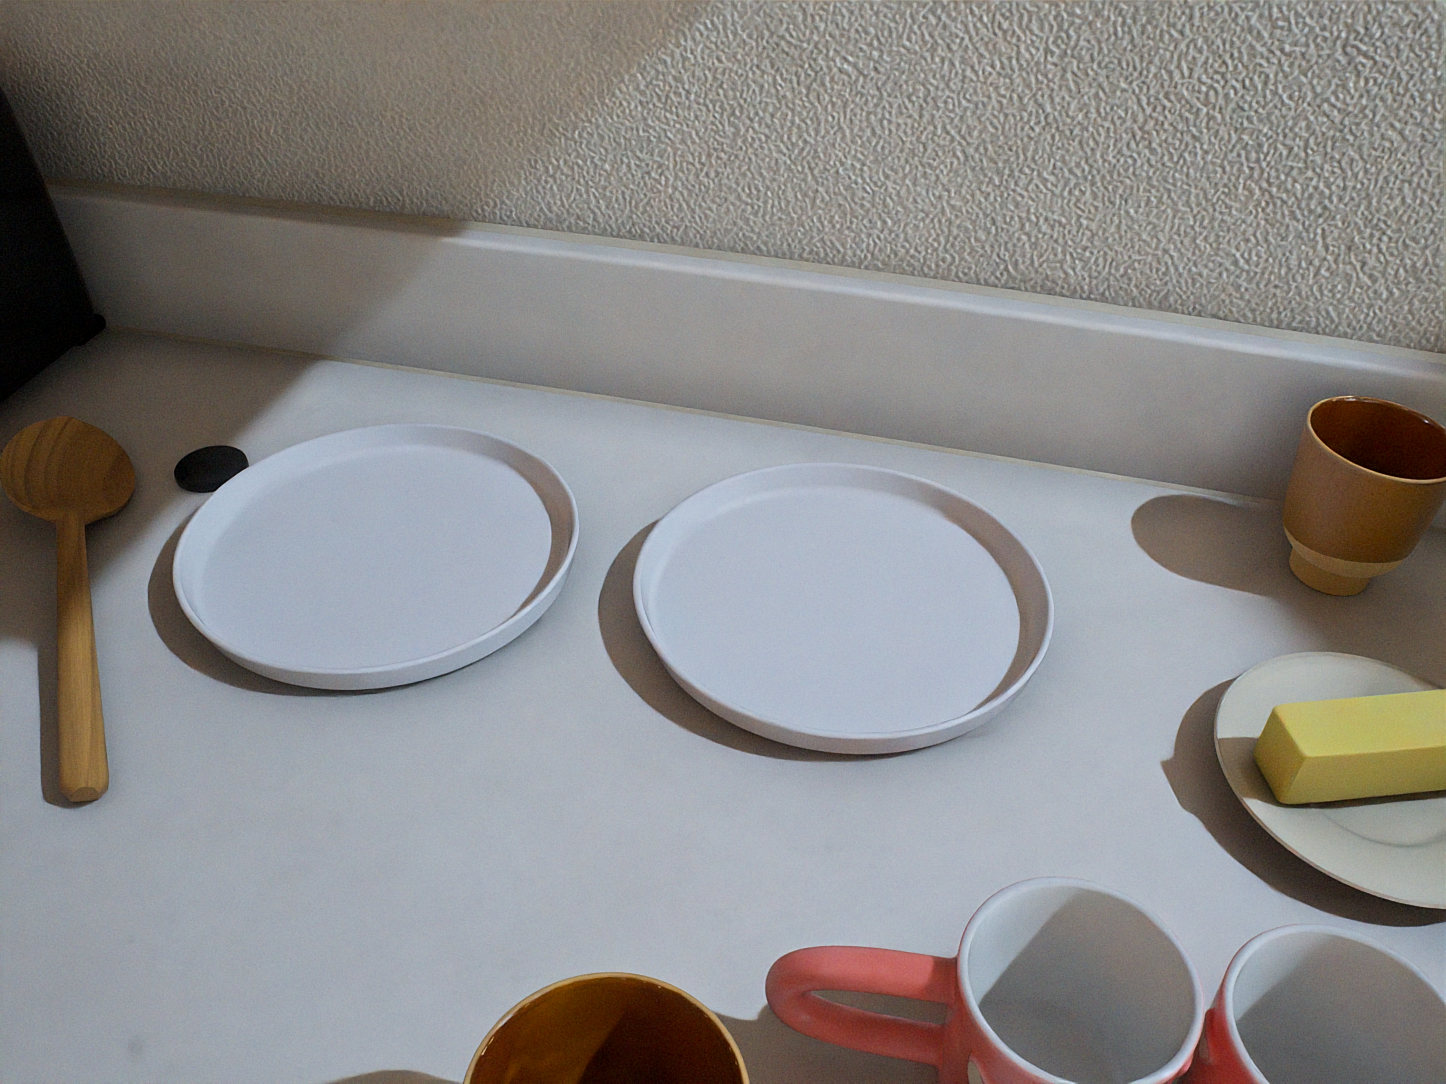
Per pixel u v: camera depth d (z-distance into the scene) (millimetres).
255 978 440
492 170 710
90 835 489
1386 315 633
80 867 476
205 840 489
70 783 490
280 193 755
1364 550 592
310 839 492
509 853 490
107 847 484
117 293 810
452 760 528
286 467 678
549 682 568
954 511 660
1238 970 367
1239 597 628
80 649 551
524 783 519
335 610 593
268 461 669
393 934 458
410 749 532
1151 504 692
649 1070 370
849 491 681
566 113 677
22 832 488
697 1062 352
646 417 750
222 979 439
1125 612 617
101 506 650
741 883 481
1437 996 360
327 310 776
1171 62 582
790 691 557
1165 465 698
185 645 580
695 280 699
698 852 493
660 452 720
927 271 684
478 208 728
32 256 733
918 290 681
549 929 462
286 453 676
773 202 681
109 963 442
